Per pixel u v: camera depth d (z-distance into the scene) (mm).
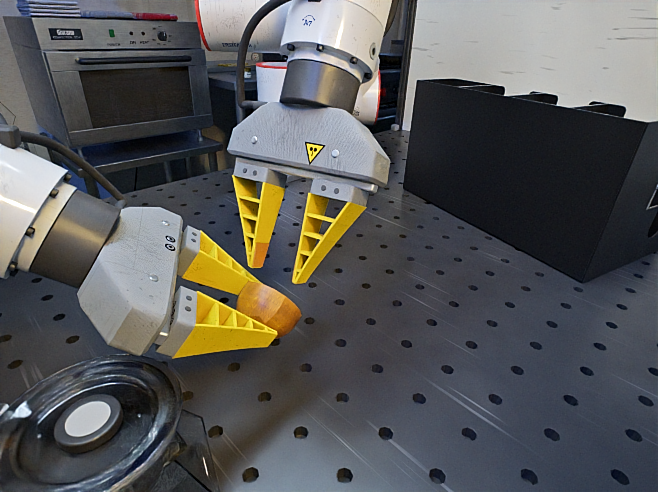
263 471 302
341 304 498
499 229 640
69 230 241
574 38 923
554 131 527
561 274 560
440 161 722
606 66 897
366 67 306
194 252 327
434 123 715
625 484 307
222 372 386
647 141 451
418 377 387
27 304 468
